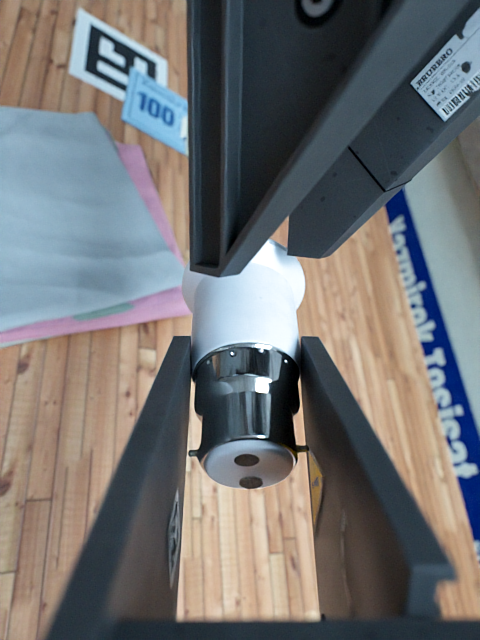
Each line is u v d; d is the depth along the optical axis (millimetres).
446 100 88
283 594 276
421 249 647
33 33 332
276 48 70
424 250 645
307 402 102
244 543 273
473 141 583
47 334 238
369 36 57
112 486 53
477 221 587
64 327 243
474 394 547
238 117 76
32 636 192
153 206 322
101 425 247
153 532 60
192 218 86
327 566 79
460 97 86
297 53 68
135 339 282
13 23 323
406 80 92
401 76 61
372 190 101
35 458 220
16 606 193
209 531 262
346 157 104
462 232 602
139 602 51
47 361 243
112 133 341
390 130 96
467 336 568
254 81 73
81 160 291
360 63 54
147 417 70
